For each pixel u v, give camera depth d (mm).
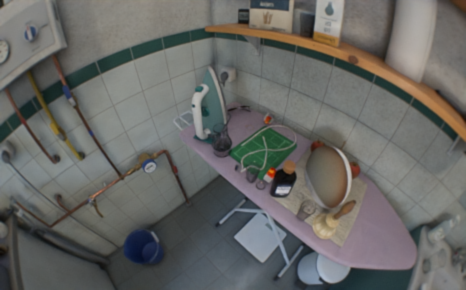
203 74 892
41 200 505
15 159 358
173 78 778
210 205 1386
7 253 215
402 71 204
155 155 872
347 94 454
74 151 538
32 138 406
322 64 473
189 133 725
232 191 1473
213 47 835
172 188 1207
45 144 461
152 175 1001
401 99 296
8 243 250
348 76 420
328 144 612
